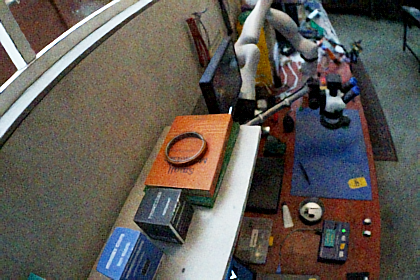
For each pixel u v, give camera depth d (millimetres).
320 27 1832
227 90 619
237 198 443
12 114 320
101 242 466
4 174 285
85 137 423
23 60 383
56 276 361
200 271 374
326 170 945
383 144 1692
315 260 733
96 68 431
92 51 416
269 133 1193
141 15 530
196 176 454
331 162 959
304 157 1030
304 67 1154
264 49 1277
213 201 447
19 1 2721
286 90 1377
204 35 865
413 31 2647
